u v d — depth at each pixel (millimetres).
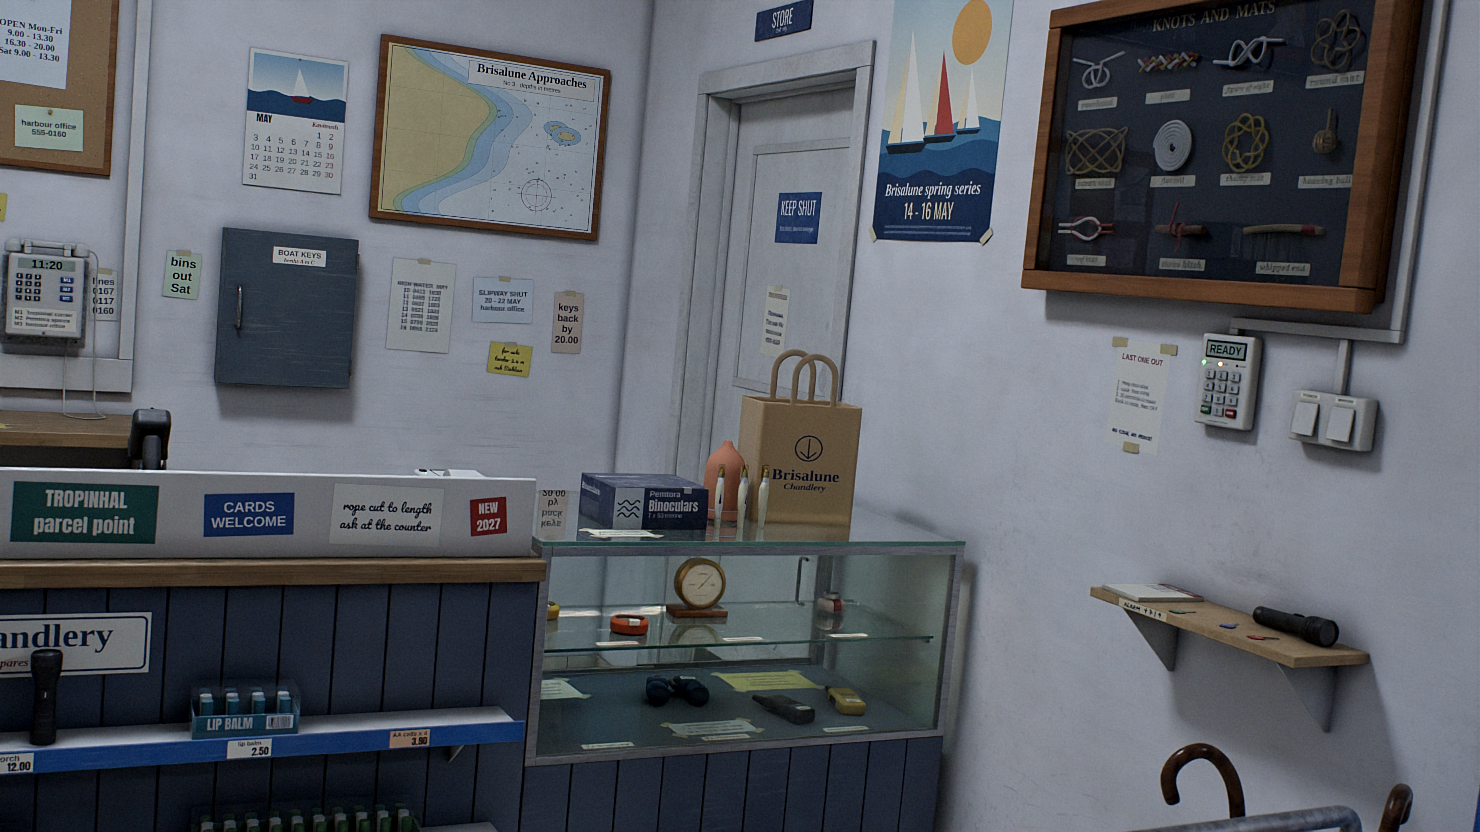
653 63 5032
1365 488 2342
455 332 4883
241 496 2506
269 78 4512
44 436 3927
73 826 2450
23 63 4192
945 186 3422
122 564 2397
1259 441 2543
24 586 2333
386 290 4762
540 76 4884
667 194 4879
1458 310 2205
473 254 4878
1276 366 2516
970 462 3297
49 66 4223
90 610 2420
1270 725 2496
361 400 4769
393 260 4760
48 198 4280
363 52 4636
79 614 2412
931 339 3455
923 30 3533
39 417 4198
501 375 4974
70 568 2360
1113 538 2865
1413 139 2289
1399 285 2284
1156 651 2679
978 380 3282
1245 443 2572
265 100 4515
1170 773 2205
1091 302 2952
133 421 2576
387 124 4675
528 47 4876
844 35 3877
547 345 5036
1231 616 2512
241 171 4513
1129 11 2788
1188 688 2670
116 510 2418
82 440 3971
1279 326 2496
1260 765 2512
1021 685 3101
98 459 4407
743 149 4625
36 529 2366
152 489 2439
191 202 4459
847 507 3304
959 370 3349
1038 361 3095
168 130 4404
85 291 4350
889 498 3590
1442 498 2217
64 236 4311
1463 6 2219
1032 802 3053
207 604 2505
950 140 3412
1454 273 2214
